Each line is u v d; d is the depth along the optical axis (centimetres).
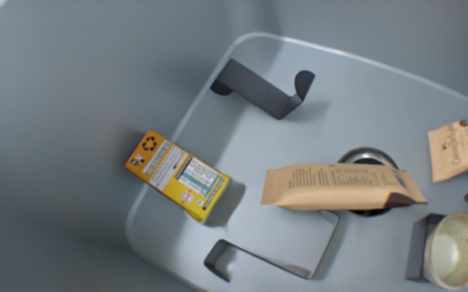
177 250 30.6
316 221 29.6
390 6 29.3
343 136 33.8
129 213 33.4
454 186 27.4
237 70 36.7
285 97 37.7
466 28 24.3
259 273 27.9
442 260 23.0
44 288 9.4
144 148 29.5
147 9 26.3
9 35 14.1
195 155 36.2
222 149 35.9
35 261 11.4
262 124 36.7
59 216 21.4
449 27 26.1
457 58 28.7
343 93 36.8
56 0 16.7
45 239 15.9
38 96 18.4
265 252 29.0
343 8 33.6
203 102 40.1
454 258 22.3
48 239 16.3
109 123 27.0
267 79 40.1
